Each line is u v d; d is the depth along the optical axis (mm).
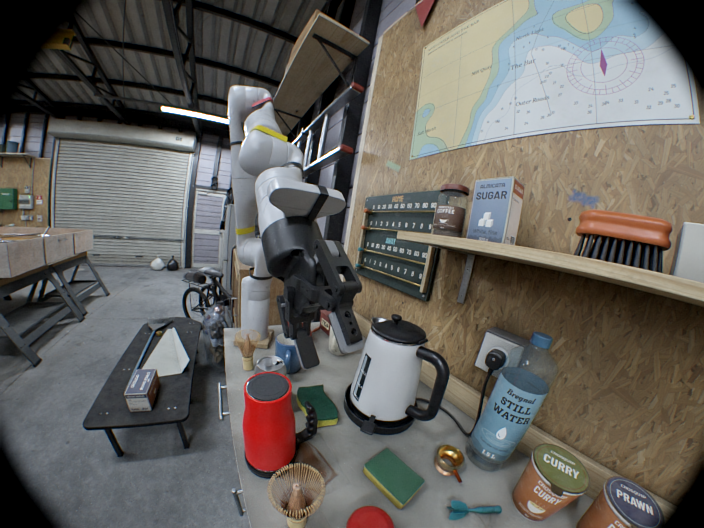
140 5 1106
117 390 771
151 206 3815
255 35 1971
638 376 210
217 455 900
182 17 1465
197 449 892
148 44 1665
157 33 1535
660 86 144
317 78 1222
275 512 214
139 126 3007
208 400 1260
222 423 1116
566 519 187
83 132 2379
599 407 253
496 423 302
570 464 211
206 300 2026
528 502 210
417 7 567
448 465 300
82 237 1763
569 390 303
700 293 89
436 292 593
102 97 1900
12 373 651
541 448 251
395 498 246
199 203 4488
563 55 262
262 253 584
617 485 155
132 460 678
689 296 97
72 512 328
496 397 317
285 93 1418
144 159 3453
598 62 214
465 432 398
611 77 205
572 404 294
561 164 320
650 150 187
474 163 486
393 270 721
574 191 307
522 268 401
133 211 3610
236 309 1367
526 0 279
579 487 171
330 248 190
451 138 535
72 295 1547
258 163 280
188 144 3688
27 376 714
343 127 1082
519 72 350
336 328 176
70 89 1806
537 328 370
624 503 127
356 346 178
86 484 458
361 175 921
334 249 192
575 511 195
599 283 278
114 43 1391
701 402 121
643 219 155
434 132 583
